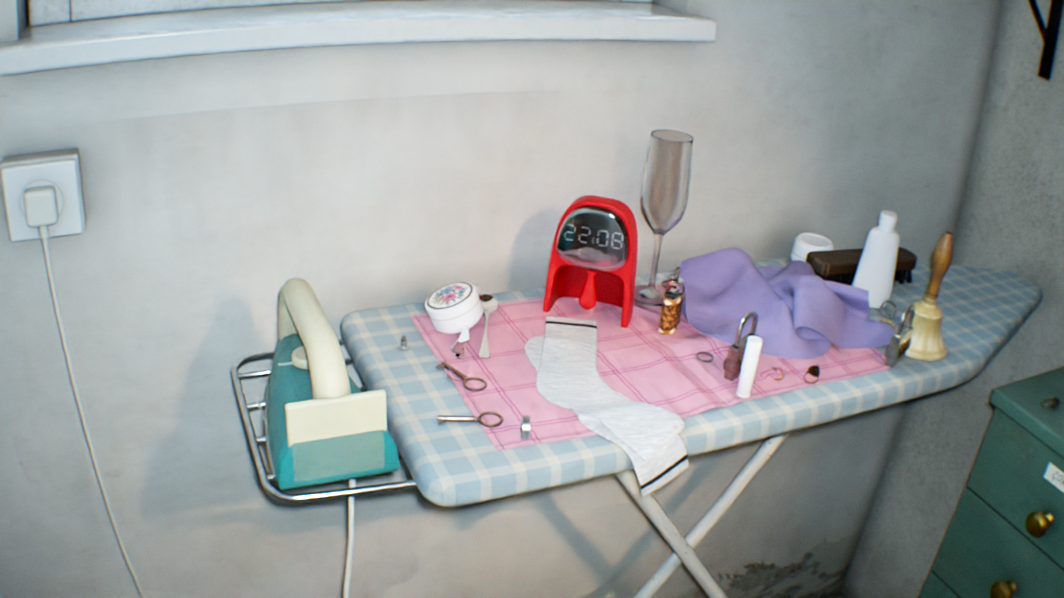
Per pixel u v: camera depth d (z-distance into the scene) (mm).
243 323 1091
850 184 1387
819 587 1892
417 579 1395
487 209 1156
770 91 1246
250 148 999
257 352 1116
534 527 1442
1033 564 1031
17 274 944
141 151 948
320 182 1052
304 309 853
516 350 1048
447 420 912
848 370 1057
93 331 1014
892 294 1265
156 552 1183
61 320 932
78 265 972
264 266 1070
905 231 1489
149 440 1106
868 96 1323
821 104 1293
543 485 867
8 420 1012
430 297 1072
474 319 1055
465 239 1162
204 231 1020
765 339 1097
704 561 1666
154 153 956
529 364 1023
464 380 975
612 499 1483
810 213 1378
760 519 1677
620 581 1592
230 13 955
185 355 1077
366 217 1095
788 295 1153
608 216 1052
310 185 1049
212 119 966
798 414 976
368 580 1356
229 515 1205
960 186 1501
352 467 826
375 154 1064
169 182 977
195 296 1050
